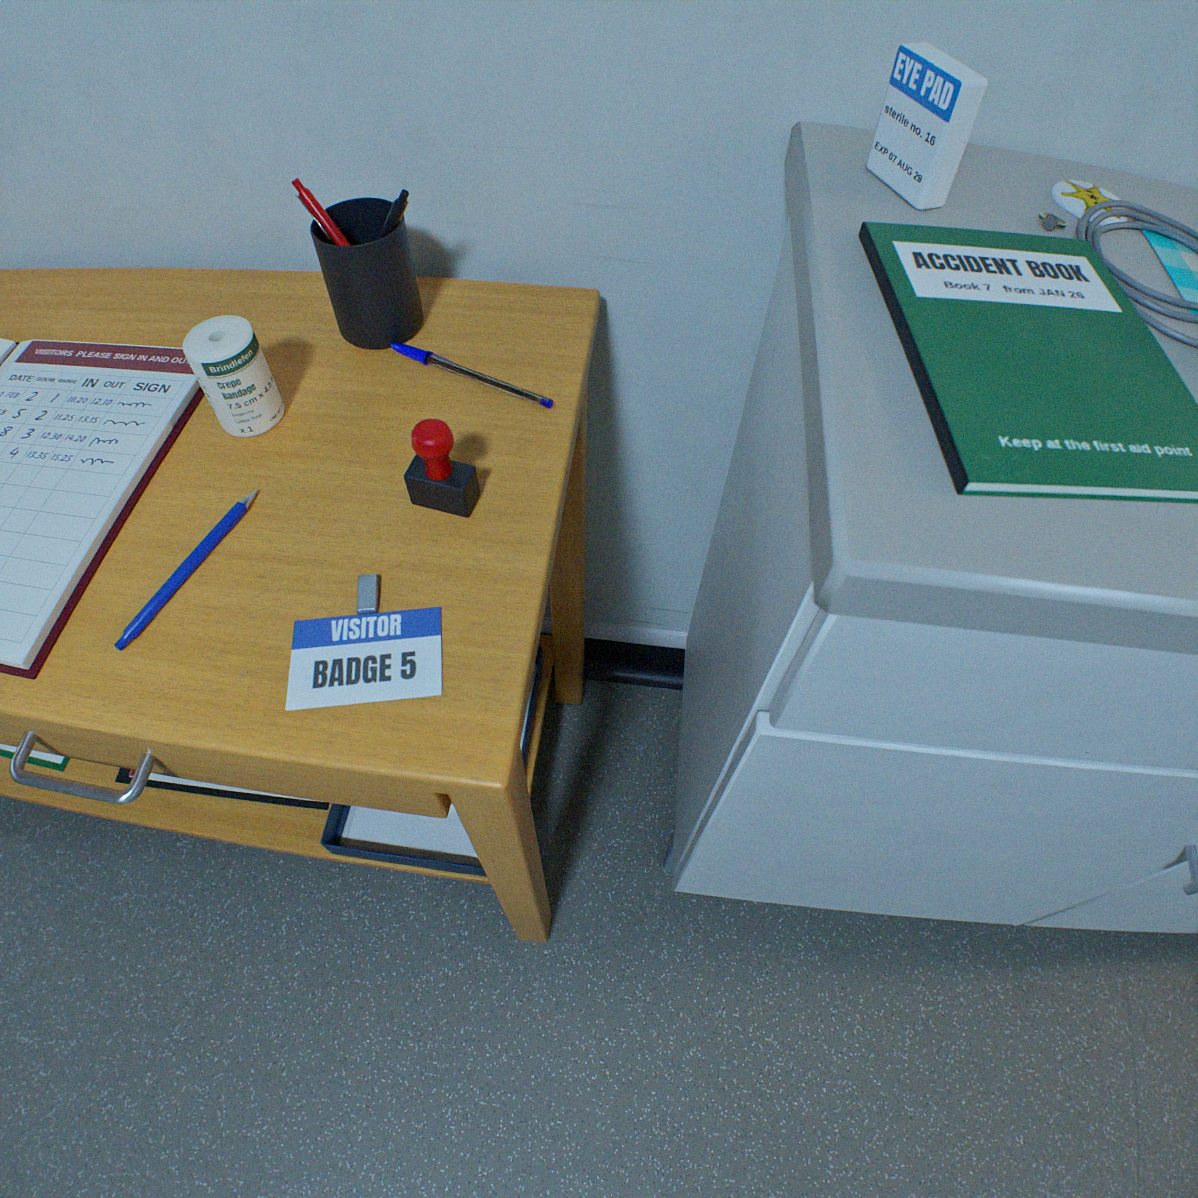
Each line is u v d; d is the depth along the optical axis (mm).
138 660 446
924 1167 889
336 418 560
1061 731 444
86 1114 909
